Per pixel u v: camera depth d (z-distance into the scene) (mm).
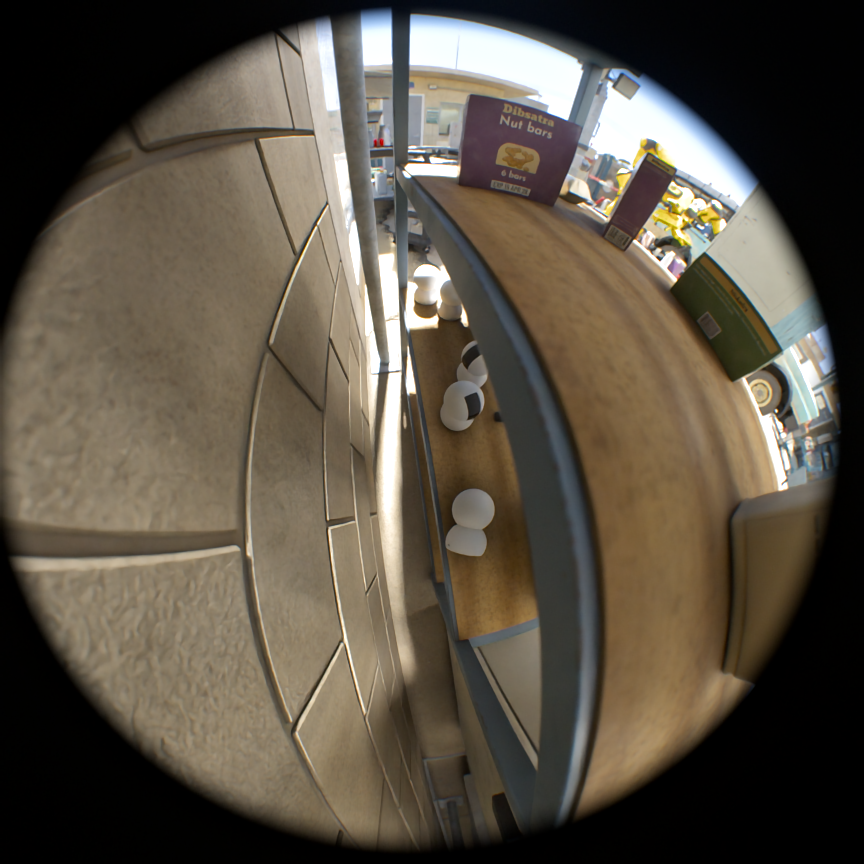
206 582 84
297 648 144
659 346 88
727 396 82
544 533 72
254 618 116
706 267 78
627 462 61
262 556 150
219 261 112
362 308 1144
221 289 122
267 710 68
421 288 555
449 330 573
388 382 1108
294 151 170
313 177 273
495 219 133
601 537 53
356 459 623
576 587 51
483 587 357
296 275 267
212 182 71
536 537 78
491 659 355
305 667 140
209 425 119
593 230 168
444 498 420
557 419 71
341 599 294
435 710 541
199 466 105
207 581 85
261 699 71
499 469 442
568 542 58
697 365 89
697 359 91
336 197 482
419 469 822
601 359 78
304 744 69
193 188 58
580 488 62
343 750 101
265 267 183
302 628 167
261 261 173
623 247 151
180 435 92
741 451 64
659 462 61
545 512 72
